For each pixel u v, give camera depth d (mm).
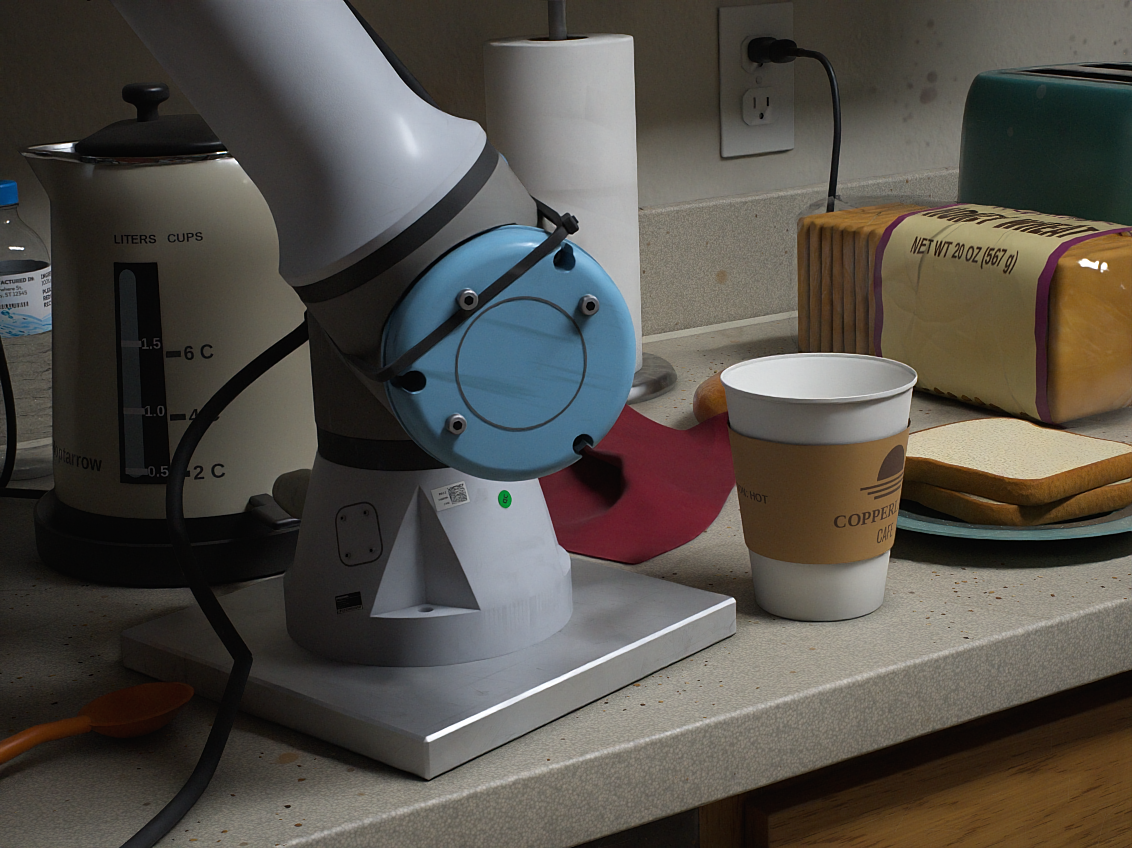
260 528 1009
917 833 919
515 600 838
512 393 693
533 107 1283
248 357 995
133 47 1276
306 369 1023
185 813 739
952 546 1012
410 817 743
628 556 1012
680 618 874
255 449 1001
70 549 1009
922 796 916
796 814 876
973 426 1103
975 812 937
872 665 861
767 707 826
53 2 1243
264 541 999
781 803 879
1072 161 1363
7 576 1022
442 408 687
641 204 1505
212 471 994
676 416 1286
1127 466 1032
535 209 718
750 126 1538
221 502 998
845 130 1594
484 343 686
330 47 672
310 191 683
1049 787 961
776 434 886
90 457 1005
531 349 691
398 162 681
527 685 806
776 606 921
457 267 678
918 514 1050
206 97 675
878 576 918
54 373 1030
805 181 1583
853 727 854
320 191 682
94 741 813
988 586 953
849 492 889
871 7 1582
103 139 980
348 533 834
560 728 808
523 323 688
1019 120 1409
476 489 834
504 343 688
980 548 1008
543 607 851
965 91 1652
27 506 1142
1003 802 946
